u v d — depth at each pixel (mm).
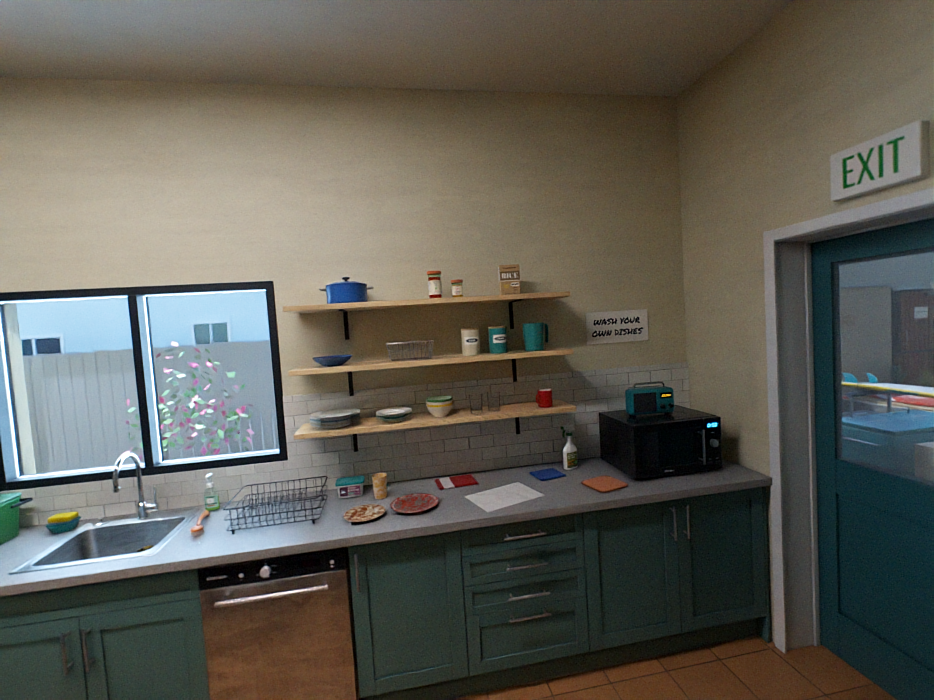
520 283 2672
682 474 2392
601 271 2760
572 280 2729
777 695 2034
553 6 1928
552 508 2066
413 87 2503
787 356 2222
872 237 1928
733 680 2132
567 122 2683
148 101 2287
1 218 2195
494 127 2607
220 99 2346
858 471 2059
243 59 2156
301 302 2457
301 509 2191
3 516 2062
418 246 2557
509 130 2623
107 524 2205
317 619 1925
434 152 2552
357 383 2528
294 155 2421
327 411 2439
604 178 2739
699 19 2076
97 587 1780
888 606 1985
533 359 2705
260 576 1873
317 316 2475
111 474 2320
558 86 2592
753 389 2367
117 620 1798
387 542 1977
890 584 1970
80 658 1780
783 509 2254
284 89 2398
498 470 2649
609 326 2776
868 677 2082
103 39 1955
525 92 2631
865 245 1958
